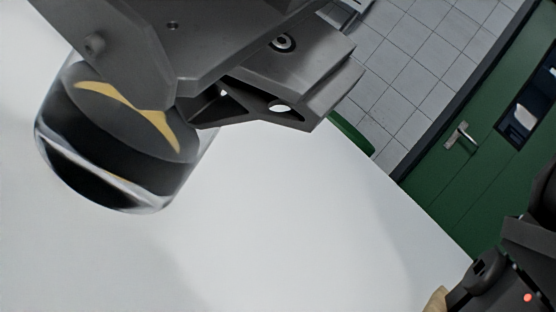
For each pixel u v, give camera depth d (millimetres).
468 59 1894
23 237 111
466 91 1885
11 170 129
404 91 2061
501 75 1890
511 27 1770
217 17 73
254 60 88
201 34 70
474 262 293
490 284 256
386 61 2126
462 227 1935
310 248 264
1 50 187
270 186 311
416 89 2029
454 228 1956
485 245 1859
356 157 737
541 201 253
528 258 244
